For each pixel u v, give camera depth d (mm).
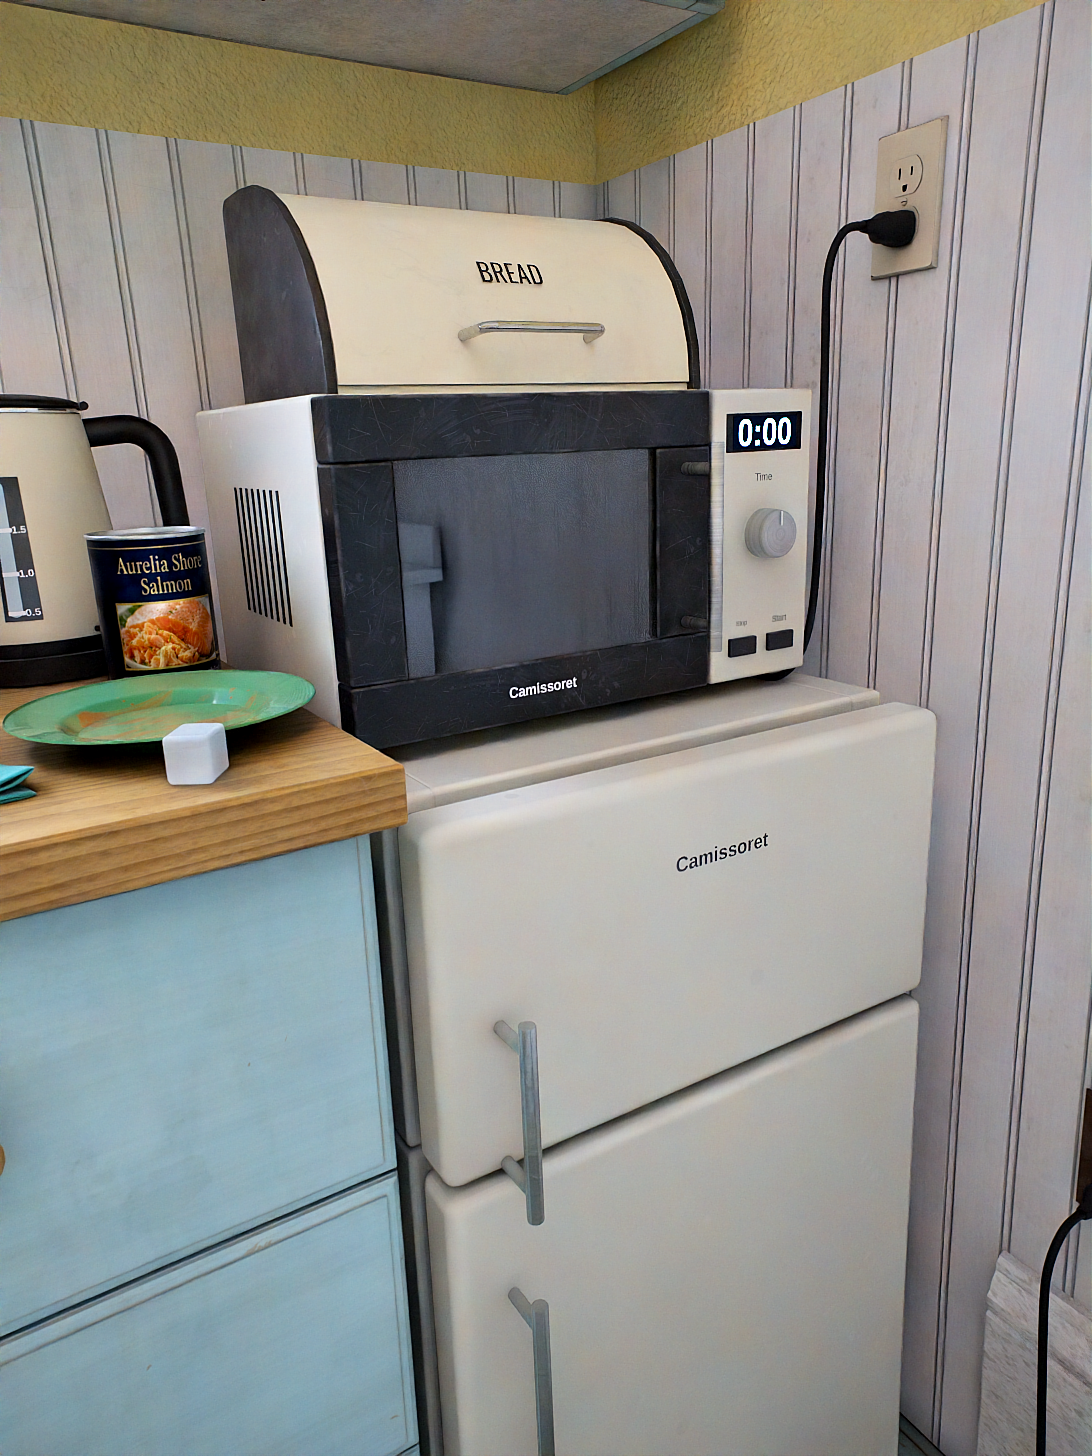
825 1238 942
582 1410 821
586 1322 803
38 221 1002
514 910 686
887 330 968
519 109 1225
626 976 751
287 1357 692
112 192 1028
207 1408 668
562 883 702
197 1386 661
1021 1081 986
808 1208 920
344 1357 716
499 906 679
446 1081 689
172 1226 629
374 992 670
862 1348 1009
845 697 908
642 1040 772
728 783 764
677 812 743
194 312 1087
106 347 1052
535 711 816
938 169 894
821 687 944
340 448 692
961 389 914
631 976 753
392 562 728
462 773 740
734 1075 846
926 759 877
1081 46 788
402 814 604
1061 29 798
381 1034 680
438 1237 739
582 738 815
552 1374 795
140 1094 601
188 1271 644
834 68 973
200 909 596
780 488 900
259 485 828
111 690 738
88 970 570
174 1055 606
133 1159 607
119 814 534
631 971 752
